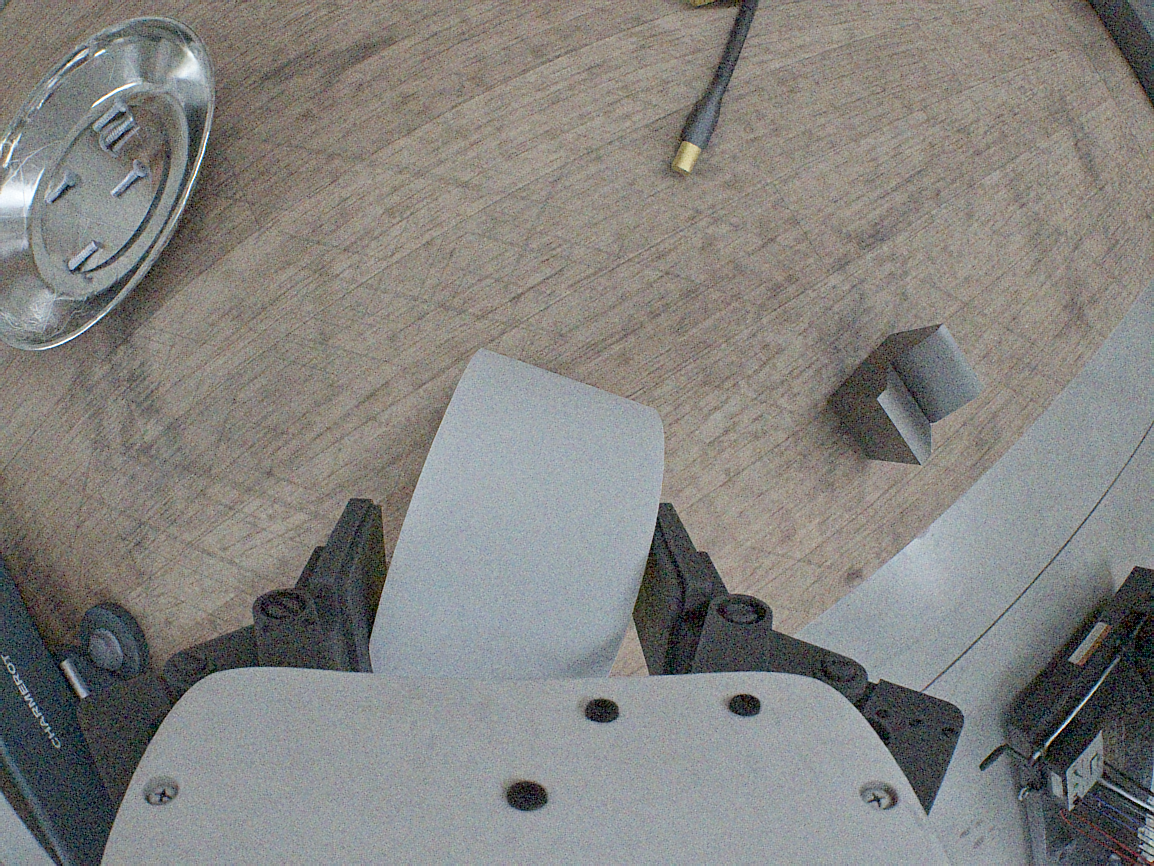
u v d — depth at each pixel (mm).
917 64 257
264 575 229
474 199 236
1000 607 1263
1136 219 279
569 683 84
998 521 1254
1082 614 1307
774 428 250
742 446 248
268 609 105
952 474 260
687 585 119
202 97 194
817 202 250
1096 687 1074
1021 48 267
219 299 225
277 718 69
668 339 244
